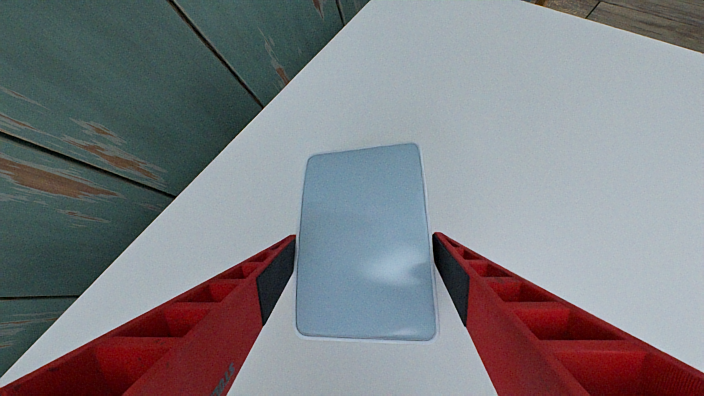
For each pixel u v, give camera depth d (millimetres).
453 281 107
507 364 66
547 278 136
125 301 193
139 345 60
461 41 201
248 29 229
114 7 163
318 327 128
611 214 139
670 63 158
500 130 169
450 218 158
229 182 208
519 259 142
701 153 138
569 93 167
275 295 112
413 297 120
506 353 67
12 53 145
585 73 169
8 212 185
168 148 240
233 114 268
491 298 75
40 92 162
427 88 194
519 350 60
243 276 107
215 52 231
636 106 154
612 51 170
